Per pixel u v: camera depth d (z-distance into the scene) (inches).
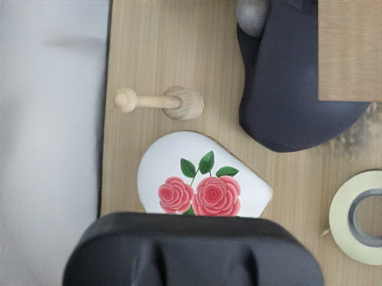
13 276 14.05
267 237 4.87
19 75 14.02
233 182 15.85
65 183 16.36
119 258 4.70
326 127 16.07
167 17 17.80
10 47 13.59
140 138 17.88
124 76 17.99
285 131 16.12
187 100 16.59
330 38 11.90
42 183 15.23
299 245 4.90
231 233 4.93
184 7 17.72
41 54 14.88
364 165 16.82
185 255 4.76
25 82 14.28
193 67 17.65
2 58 13.32
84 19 16.86
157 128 17.80
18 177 14.18
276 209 17.20
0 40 13.20
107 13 18.19
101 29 17.89
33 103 14.67
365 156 16.82
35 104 14.76
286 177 17.16
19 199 14.25
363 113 16.82
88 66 17.28
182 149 16.10
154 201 16.14
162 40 17.81
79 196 17.15
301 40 15.20
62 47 15.83
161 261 4.77
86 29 17.02
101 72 18.08
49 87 15.34
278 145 16.56
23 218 14.44
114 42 18.06
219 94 17.51
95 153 17.99
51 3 15.15
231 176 15.90
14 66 13.80
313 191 17.04
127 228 4.85
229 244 4.81
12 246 14.00
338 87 12.00
